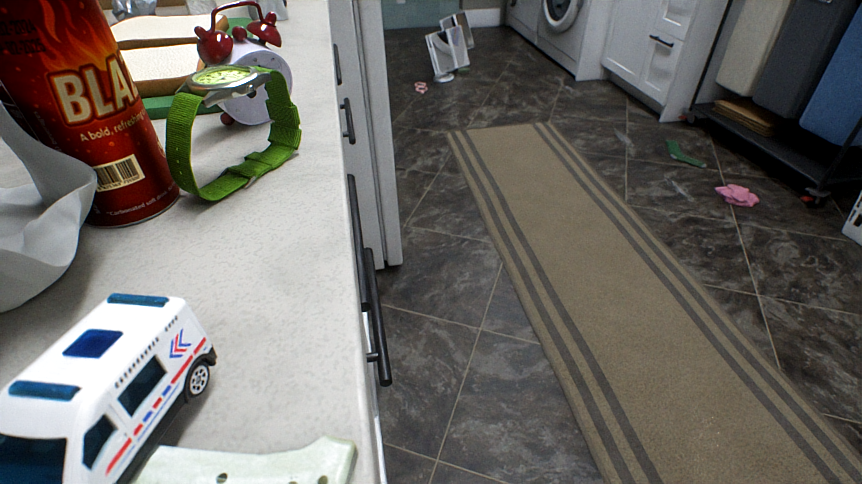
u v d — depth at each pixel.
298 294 0.201
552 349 1.277
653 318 1.363
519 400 1.158
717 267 1.544
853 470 1.014
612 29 2.712
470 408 1.141
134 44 0.438
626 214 1.778
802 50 1.769
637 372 1.216
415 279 1.507
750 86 2.042
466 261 1.575
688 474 1.009
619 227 1.714
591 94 2.759
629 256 1.583
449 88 2.850
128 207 0.234
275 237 0.233
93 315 0.138
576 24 2.837
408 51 3.453
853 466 1.021
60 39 0.185
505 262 1.563
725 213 1.788
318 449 0.134
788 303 1.413
